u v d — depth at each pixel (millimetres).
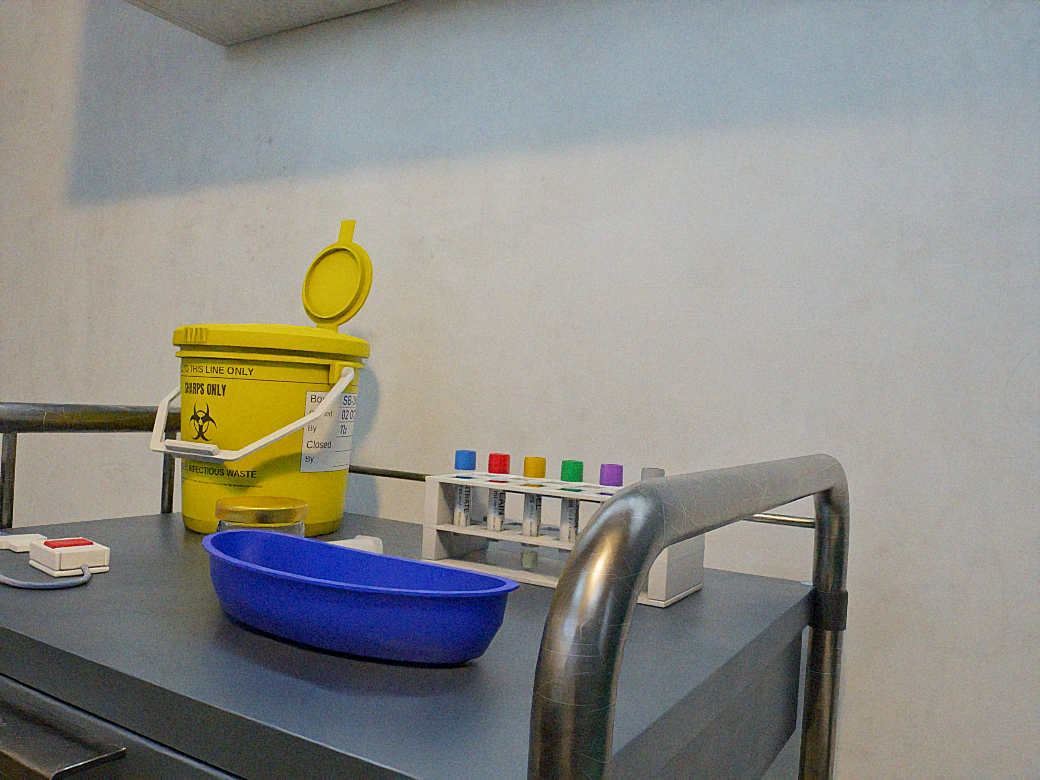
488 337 854
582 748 236
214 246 1071
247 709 319
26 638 389
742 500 353
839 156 687
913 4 661
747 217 725
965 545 629
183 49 1122
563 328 811
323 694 341
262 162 1032
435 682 364
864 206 676
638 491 280
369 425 929
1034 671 602
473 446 858
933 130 651
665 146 765
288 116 1013
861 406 672
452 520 630
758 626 489
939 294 645
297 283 993
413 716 323
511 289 843
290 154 1008
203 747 324
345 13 964
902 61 665
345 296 795
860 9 682
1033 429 609
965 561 629
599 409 789
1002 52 628
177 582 514
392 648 378
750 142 726
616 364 782
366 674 369
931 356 647
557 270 817
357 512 932
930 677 637
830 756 602
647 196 773
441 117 896
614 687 244
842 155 686
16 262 1314
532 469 589
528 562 589
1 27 1377
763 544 707
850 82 685
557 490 572
